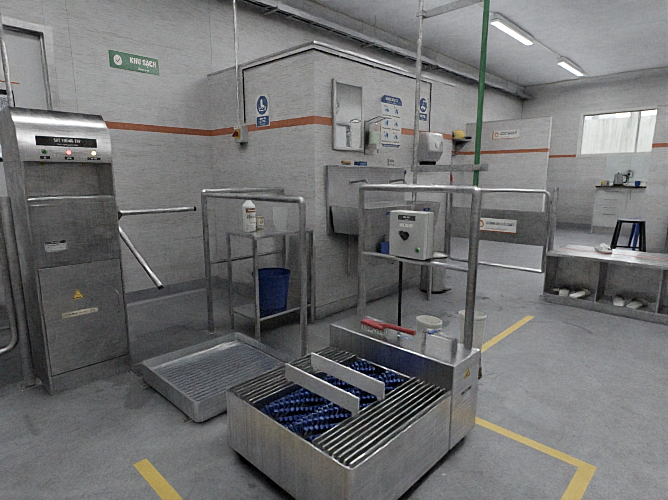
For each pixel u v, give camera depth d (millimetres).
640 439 1779
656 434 1814
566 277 3800
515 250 6236
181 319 3253
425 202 3686
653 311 3179
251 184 3599
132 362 2507
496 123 7101
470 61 7071
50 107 3059
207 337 2891
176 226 3813
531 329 3039
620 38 5923
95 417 1940
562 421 1906
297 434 1364
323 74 2985
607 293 3594
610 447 1726
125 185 3454
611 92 8036
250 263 3766
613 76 7983
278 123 3248
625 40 6012
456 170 1739
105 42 3224
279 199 2246
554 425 1875
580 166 8552
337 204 3211
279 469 1423
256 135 3461
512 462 1634
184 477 1553
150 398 2102
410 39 5920
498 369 2413
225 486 1508
